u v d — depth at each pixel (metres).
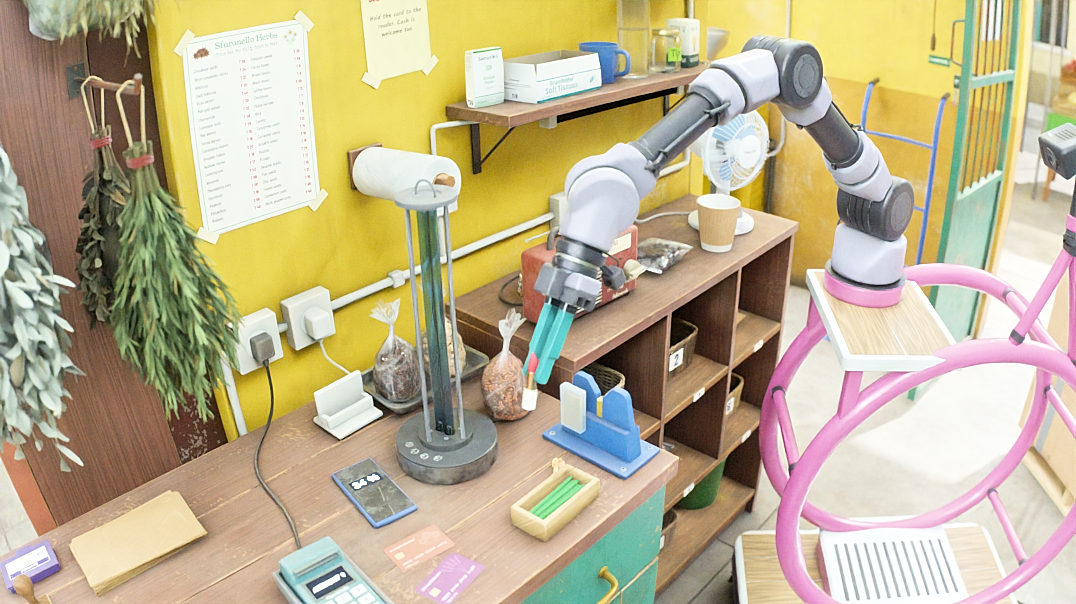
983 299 3.100
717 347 1.836
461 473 1.105
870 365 1.244
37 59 0.834
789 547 1.441
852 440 2.632
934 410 2.761
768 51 1.069
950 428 2.643
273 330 1.200
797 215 3.680
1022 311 1.404
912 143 2.957
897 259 1.382
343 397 1.246
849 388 1.275
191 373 0.824
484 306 1.504
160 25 0.927
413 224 1.410
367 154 1.233
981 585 1.681
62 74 0.873
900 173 3.210
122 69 0.945
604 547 1.074
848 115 3.296
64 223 0.942
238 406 1.199
